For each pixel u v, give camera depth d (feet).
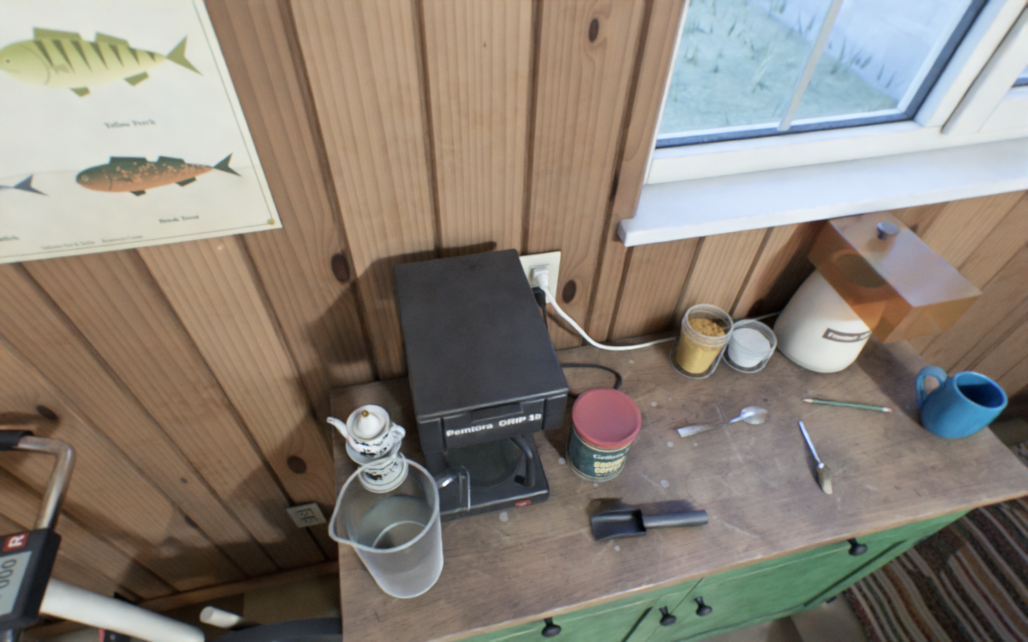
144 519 3.991
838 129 3.271
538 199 2.695
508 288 2.502
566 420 3.270
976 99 3.134
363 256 2.699
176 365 2.940
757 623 4.920
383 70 2.074
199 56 1.888
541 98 2.309
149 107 1.969
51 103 1.892
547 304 3.279
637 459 3.113
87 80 1.865
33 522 3.696
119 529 4.012
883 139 3.289
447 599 2.609
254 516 4.324
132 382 2.956
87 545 4.071
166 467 3.586
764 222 3.027
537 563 2.728
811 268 3.620
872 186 3.183
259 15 1.851
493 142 2.407
